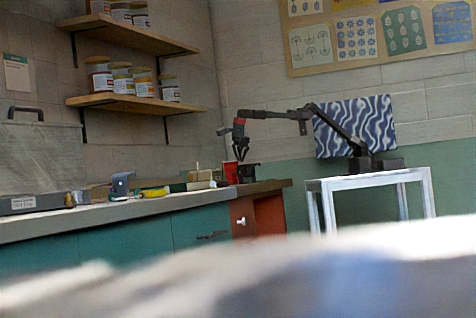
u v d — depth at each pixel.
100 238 1.865
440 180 4.530
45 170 1.941
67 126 2.070
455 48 4.483
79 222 1.705
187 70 4.376
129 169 3.503
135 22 3.509
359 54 4.630
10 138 1.812
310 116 3.693
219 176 3.838
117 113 3.456
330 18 4.675
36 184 1.894
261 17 4.803
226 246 0.293
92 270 0.280
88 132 3.177
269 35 4.791
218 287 0.215
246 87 4.836
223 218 2.744
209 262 0.257
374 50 4.606
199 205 2.592
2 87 2.621
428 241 0.249
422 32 4.530
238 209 3.129
